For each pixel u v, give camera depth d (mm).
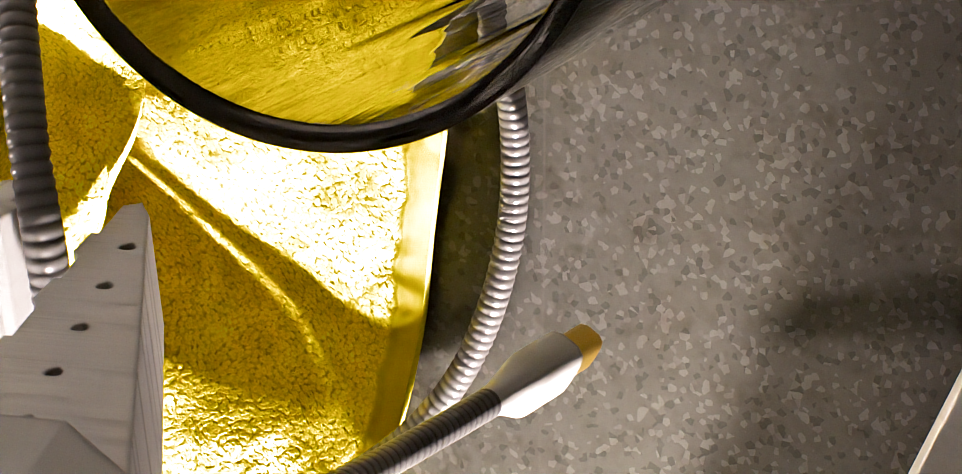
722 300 418
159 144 450
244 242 454
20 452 234
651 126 416
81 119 446
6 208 299
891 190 399
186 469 463
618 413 432
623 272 425
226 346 458
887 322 405
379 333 447
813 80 401
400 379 447
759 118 407
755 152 409
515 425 442
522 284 435
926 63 392
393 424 450
